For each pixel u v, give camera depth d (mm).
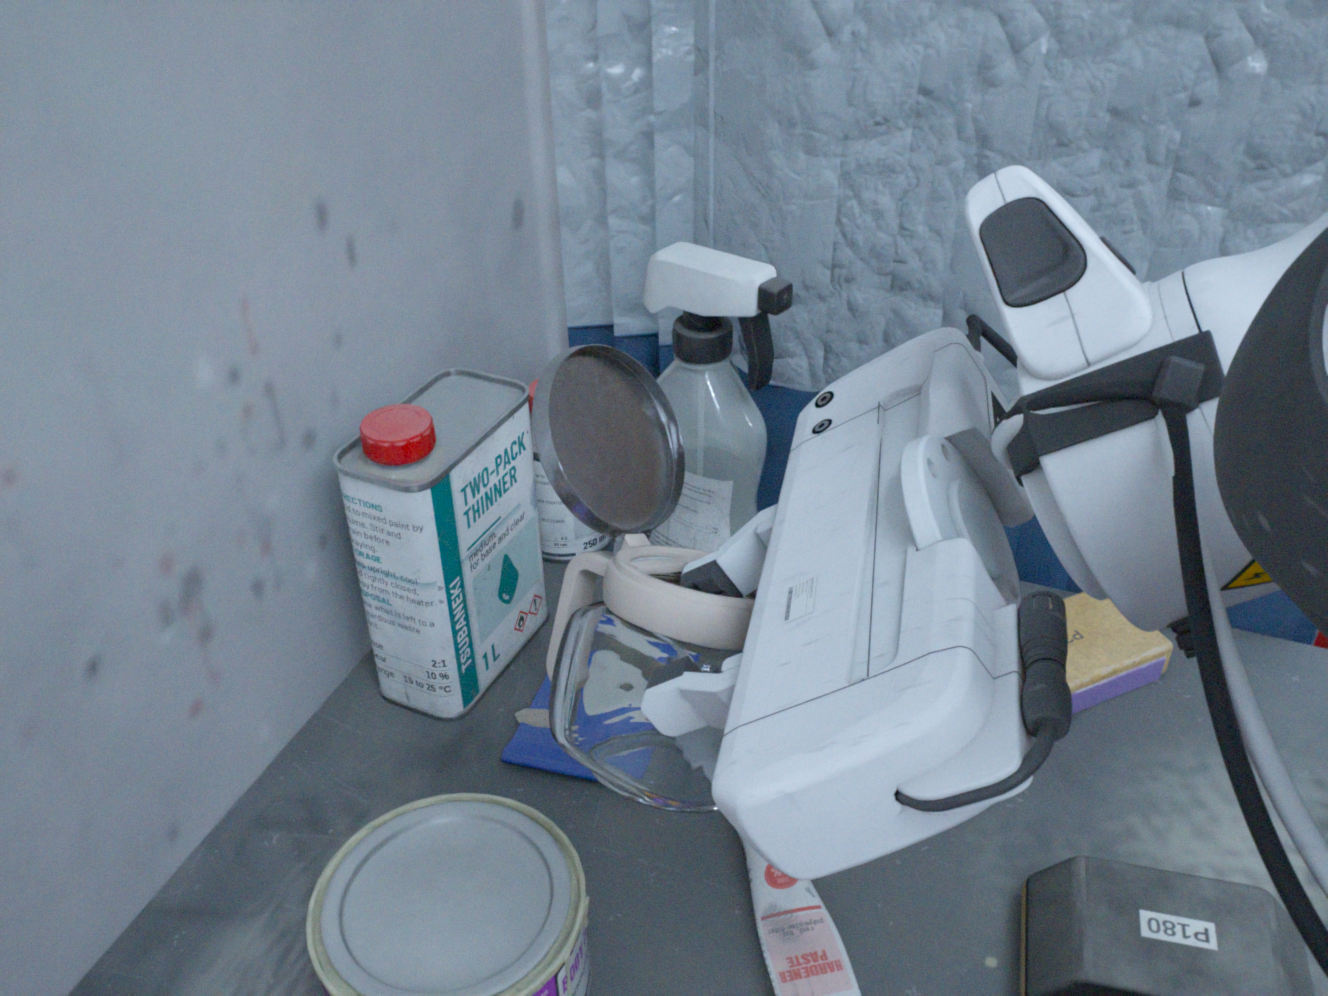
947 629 306
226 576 618
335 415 677
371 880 545
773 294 644
